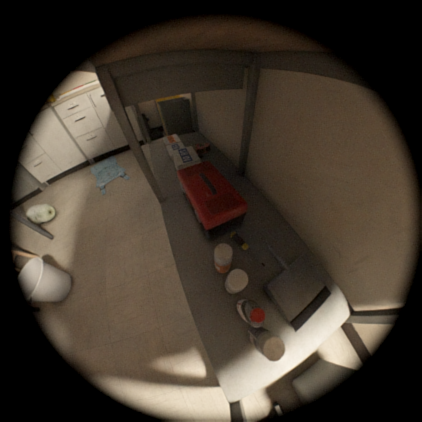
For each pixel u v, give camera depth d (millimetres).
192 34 172
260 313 273
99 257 780
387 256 282
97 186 1236
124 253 799
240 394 288
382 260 298
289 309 437
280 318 425
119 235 880
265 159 694
